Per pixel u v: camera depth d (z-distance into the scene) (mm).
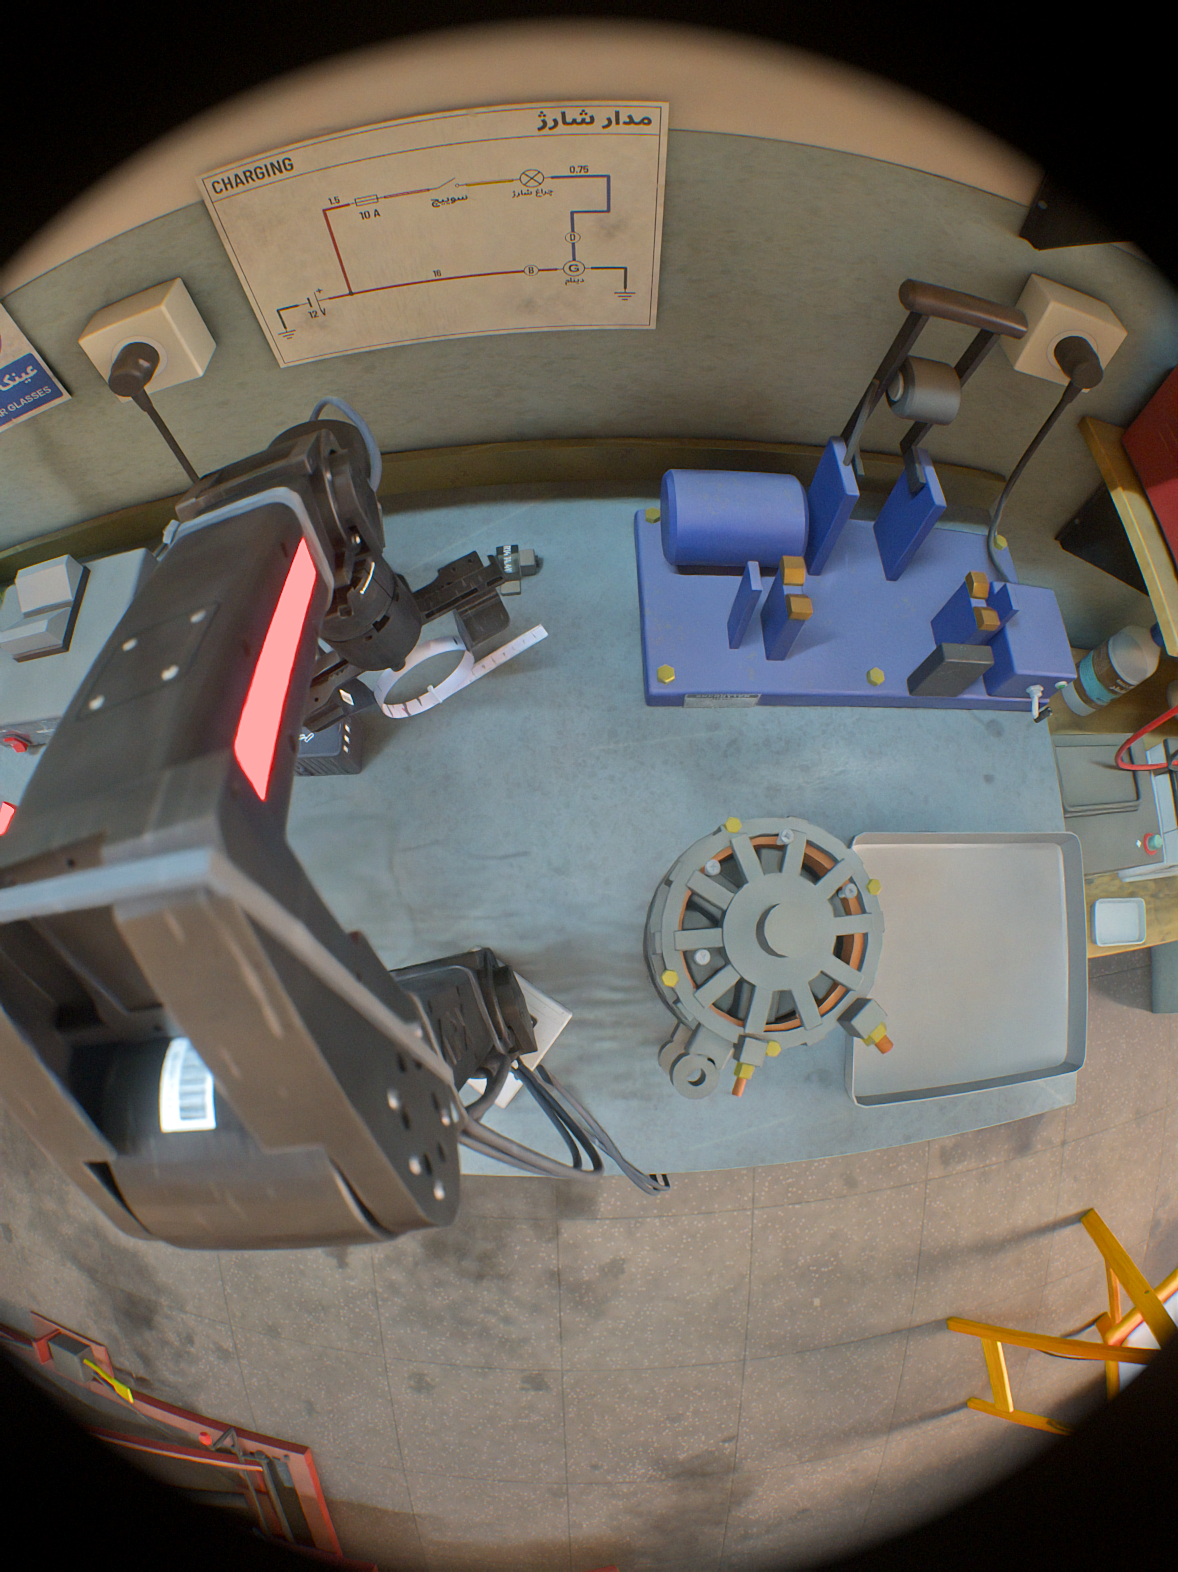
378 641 389
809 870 407
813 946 346
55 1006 129
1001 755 559
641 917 538
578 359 490
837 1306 1196
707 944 353
